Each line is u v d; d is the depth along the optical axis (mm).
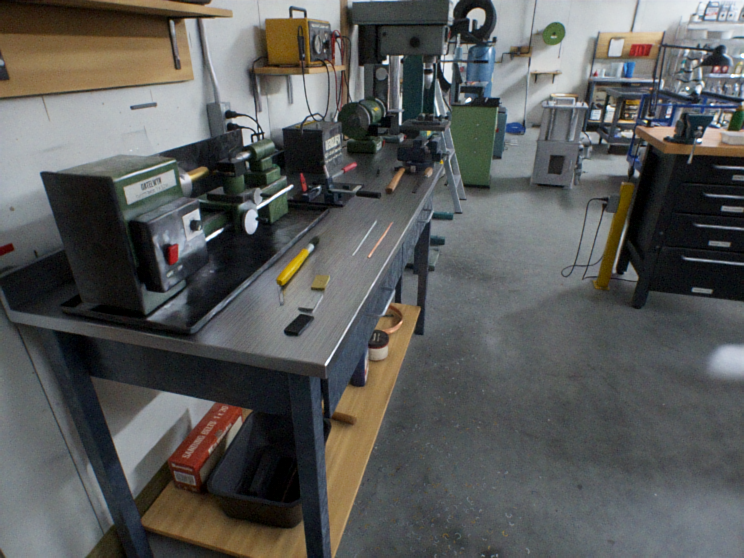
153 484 1457
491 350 2296
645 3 7795
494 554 1368
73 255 817
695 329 2471
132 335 834
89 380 1021
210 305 909
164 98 1296
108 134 1126
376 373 1853
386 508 1505
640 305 2651
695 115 2110
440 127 2696
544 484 1589
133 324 843
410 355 2257
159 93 1275
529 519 1470
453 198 4161
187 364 922
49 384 1050
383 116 2466
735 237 2356
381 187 1699
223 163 1055
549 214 4191
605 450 1724
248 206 1117
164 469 1502
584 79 8514
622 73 8317
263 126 1854
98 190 737
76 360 981
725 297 2499
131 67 1142
